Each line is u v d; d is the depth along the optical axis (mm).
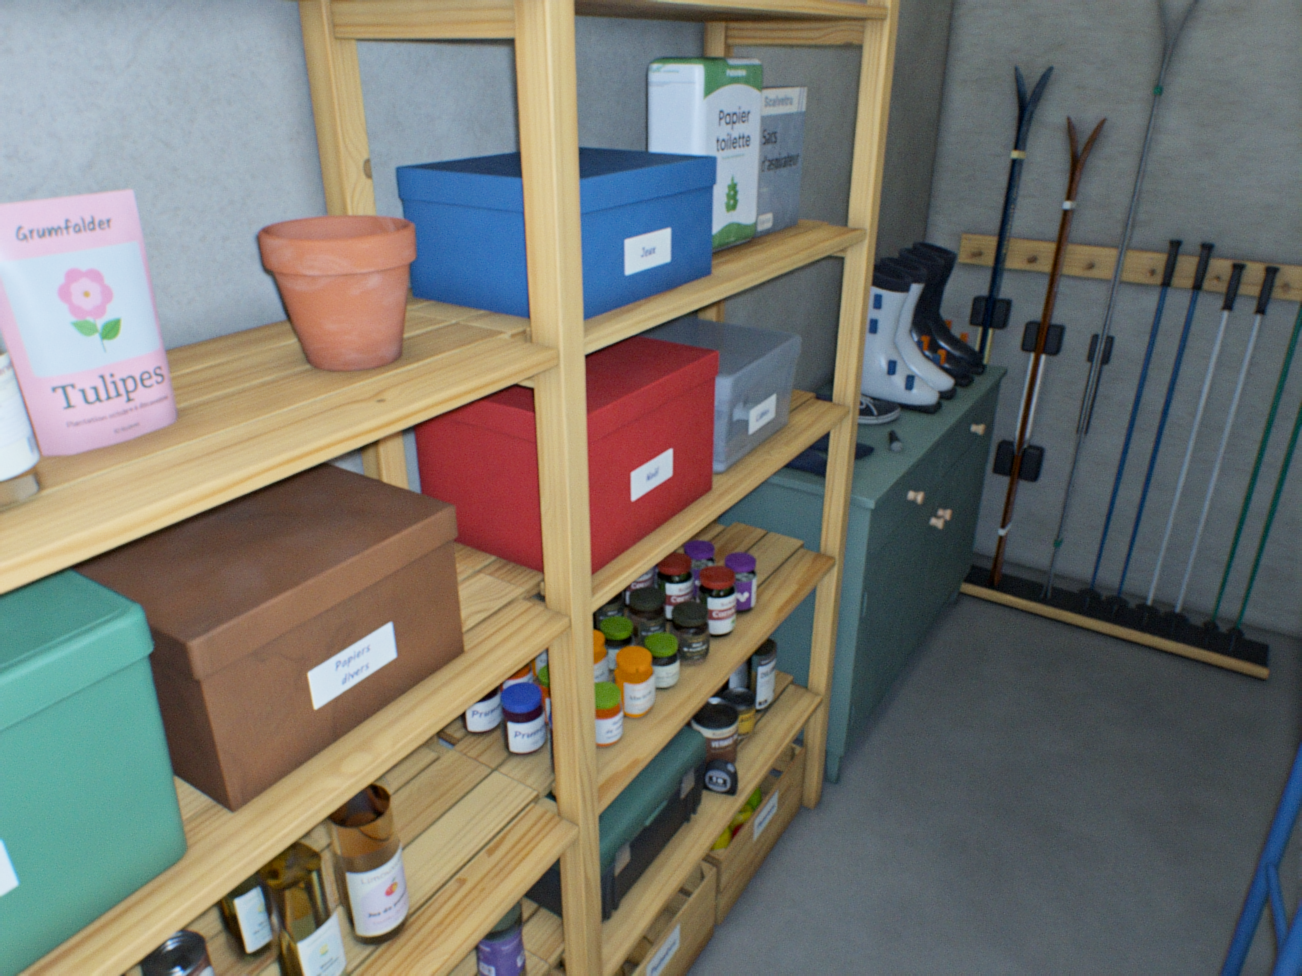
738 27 1801
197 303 1086
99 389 781
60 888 750
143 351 810
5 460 673
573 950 1493
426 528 1028
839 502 2038
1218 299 2901
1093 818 2377
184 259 1061
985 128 3091
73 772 734
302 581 907
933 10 2872
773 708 2207
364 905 1143
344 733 1001
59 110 920
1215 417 3020
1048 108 2971
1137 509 3253
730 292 1382
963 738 2653
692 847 1821
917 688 2861
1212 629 3015
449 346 1071
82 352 766
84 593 769
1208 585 3213
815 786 2368
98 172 963
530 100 969
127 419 806
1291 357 2763
